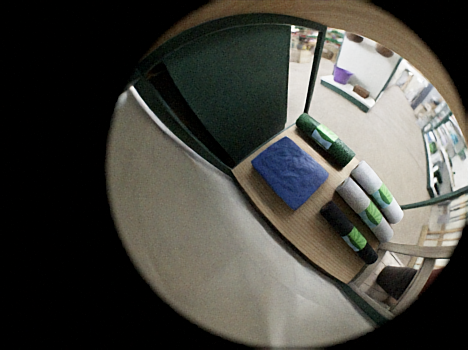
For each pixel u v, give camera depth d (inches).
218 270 3.64
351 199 17.79
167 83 8.08
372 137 38.64
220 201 12.29
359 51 26.86
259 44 8.62
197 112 11.15
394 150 37.32
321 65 80.52
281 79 17.82
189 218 5.07
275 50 11.02
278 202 20.37
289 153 22.12
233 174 24.19
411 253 6.66
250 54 9.51
